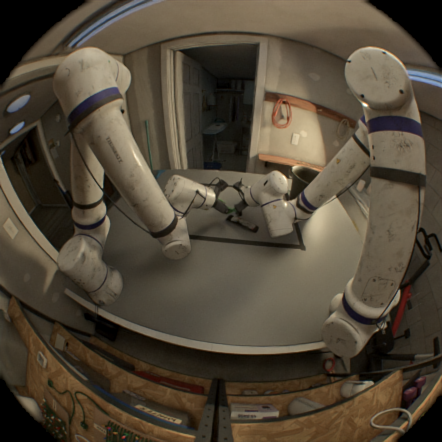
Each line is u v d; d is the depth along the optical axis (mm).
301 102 932
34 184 1742
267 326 499
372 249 213
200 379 764
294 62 665
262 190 578
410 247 140
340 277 633
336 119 948
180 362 909
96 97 129
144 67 737
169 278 622
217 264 685
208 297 577
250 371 883
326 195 461
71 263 317
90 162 302
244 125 3195
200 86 1480
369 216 224
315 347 423
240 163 3428
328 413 176
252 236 808
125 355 792
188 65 1008
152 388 420
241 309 547
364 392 186
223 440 120
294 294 588
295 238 808
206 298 574
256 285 619
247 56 1087
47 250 536
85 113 133
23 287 291
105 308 481
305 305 550
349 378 427
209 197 600
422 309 444
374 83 79
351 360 792
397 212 147
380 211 183
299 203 570
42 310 410
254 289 607
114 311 482
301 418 192
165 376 744
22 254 321
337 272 654
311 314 520
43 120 739
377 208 190
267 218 592
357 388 292
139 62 680
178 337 460
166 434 115
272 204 566
